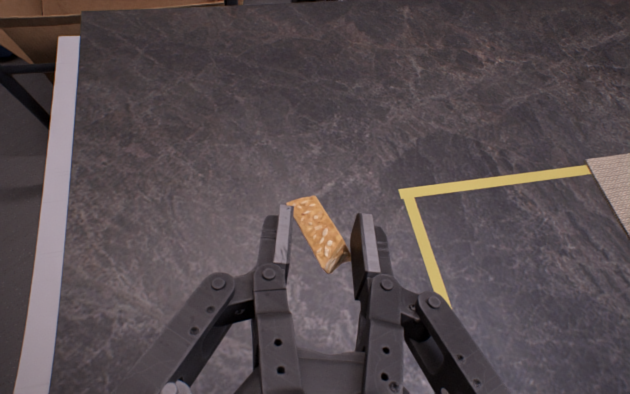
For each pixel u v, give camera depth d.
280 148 0.572
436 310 0.156
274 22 0.683
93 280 0.467
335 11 0.710
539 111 0.649
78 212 0.502
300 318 0.469
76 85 0.590
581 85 0.684
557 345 0.484
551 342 0.485
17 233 1.194
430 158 0.589
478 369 0.141
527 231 0.549
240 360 0.444
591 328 0.497
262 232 0.178
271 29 0.675
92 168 0.530
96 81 0.593
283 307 0.146
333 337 0.463
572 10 0.769
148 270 0.478
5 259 1.159
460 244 0.531
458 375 0.141
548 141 0.623
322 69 0.647
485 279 0.513
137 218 0.505
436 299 0.158
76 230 0.492
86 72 0.599
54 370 0.424
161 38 0.642
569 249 0.543
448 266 0.516
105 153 0.542
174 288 0.471
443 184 0.570
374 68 0.659
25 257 1.166
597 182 0.594
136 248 0.488
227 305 0.149
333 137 0.590
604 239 0.555
